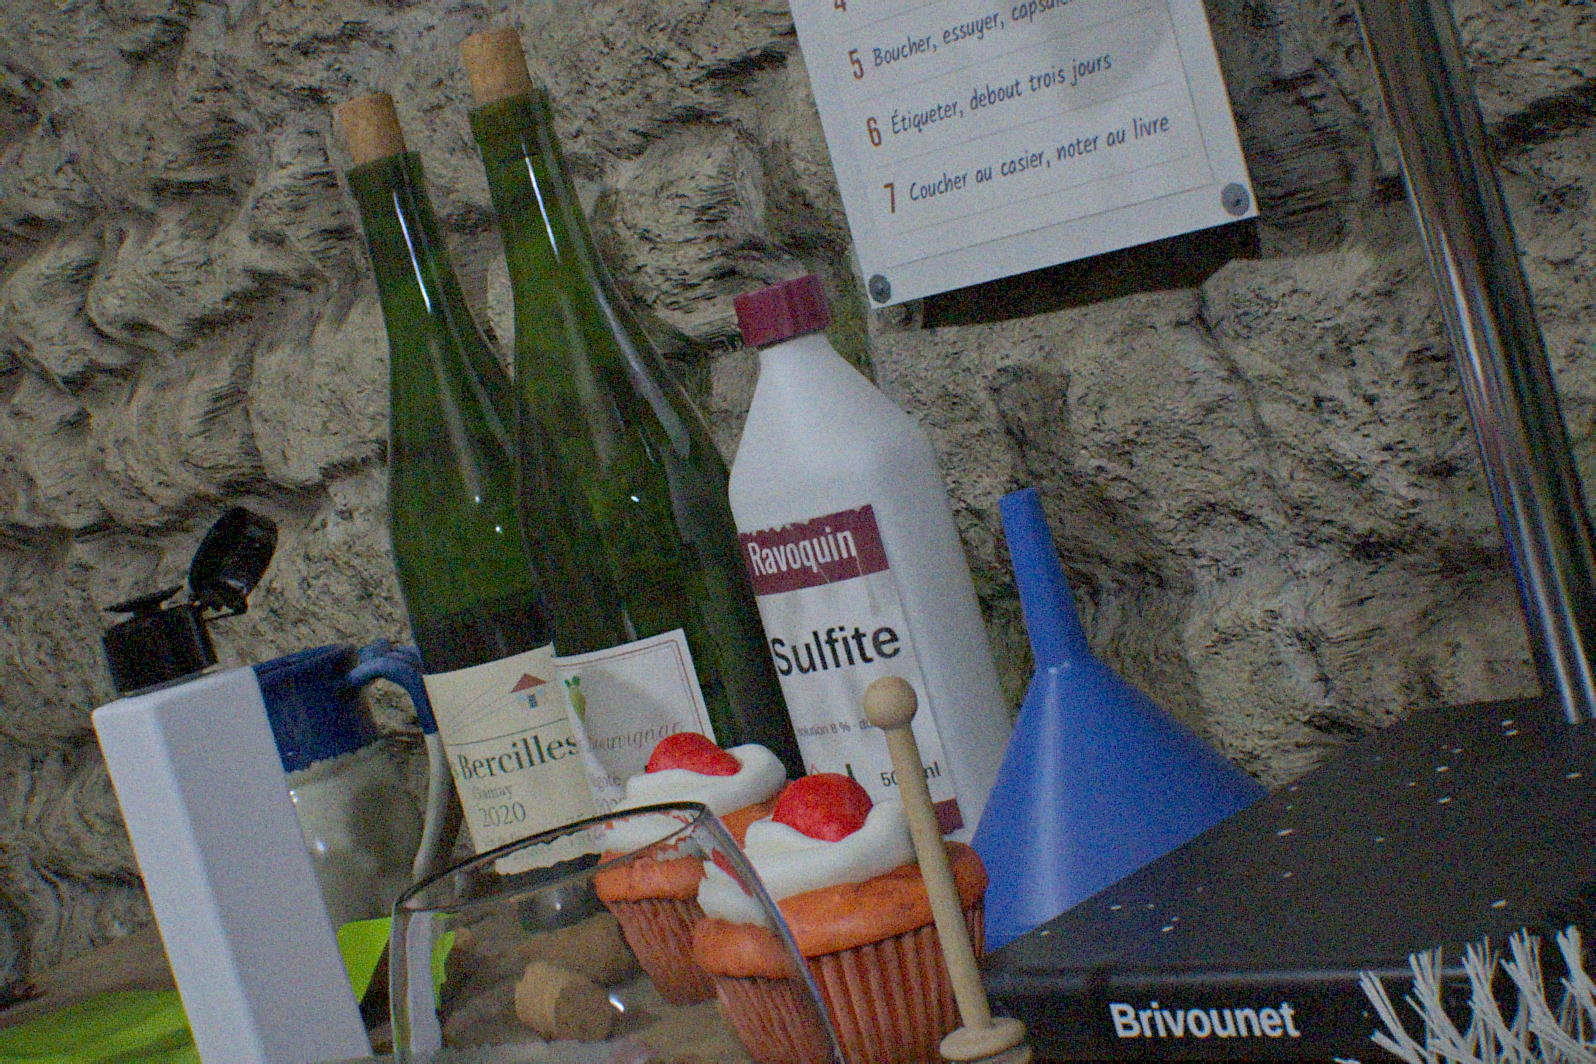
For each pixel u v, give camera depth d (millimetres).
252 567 842
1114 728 777
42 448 1430
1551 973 544
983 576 981
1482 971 466
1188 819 762
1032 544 789
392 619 1232
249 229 1238
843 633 874
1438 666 840
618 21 1032
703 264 1040
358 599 1248
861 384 883
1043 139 878
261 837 825
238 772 823
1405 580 861
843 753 887
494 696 987
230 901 815
